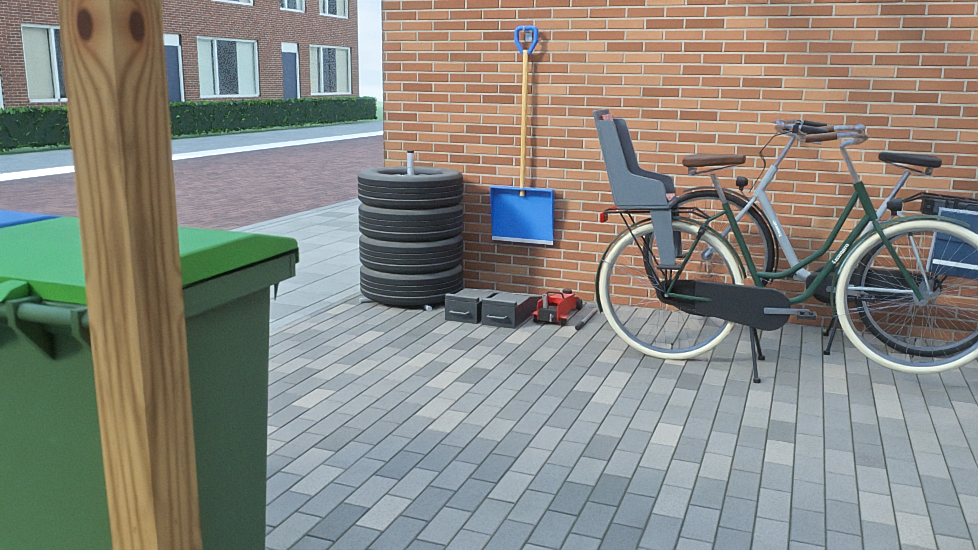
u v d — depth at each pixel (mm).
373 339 4336
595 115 3841
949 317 4412
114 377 1141
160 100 1105
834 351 4251
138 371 1122
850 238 3662
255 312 1661
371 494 2725
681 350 4056
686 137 4707
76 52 1045
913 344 4196
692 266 4850
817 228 4561
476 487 2782
